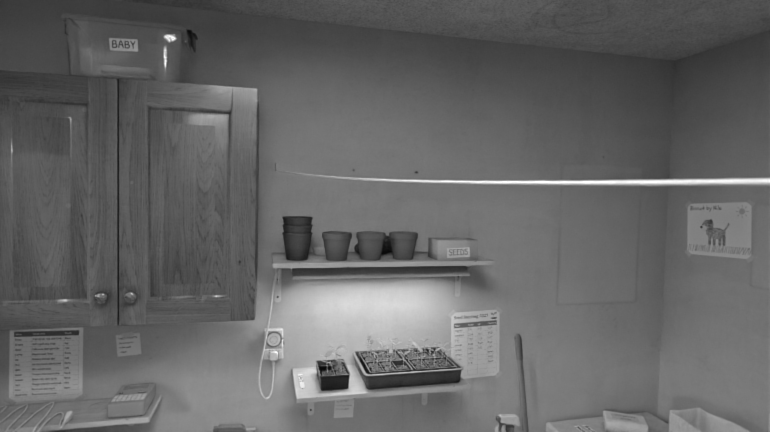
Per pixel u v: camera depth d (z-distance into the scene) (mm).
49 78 1274
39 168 1279
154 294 1369
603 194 2073
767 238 1726
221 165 1393
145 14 1610
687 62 2064
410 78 1842
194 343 1698
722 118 1902
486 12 1618
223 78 1679
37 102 1276
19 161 1268
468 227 1929
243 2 1581
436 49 1861
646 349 2166
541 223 2008
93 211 1314
